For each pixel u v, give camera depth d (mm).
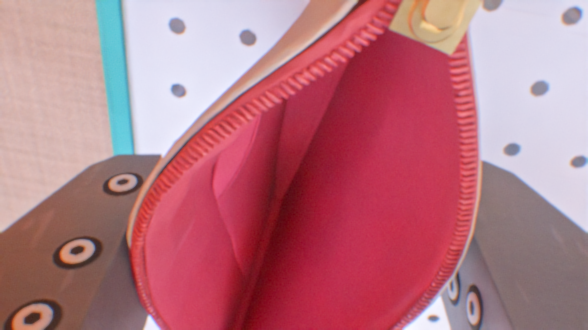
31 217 94
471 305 89
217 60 177
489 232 91
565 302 77
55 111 196
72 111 195
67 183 104
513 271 83
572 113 170
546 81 165
